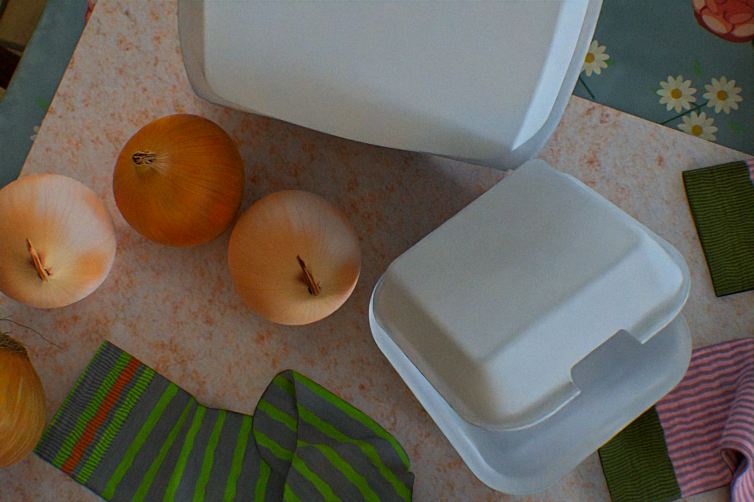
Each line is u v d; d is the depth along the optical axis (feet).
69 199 1.929
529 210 1.784
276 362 2.082
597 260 1.651
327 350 2.088
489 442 2.021
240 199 2.008
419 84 1.840
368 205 2.153
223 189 1.949
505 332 1.624
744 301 2.116
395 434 2.054
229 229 2.140
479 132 1.871
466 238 1.797
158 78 2.209
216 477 2.026
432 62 1.813
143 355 2.083
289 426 2.039
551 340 1.626
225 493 2.019
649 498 2.018
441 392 1.738
